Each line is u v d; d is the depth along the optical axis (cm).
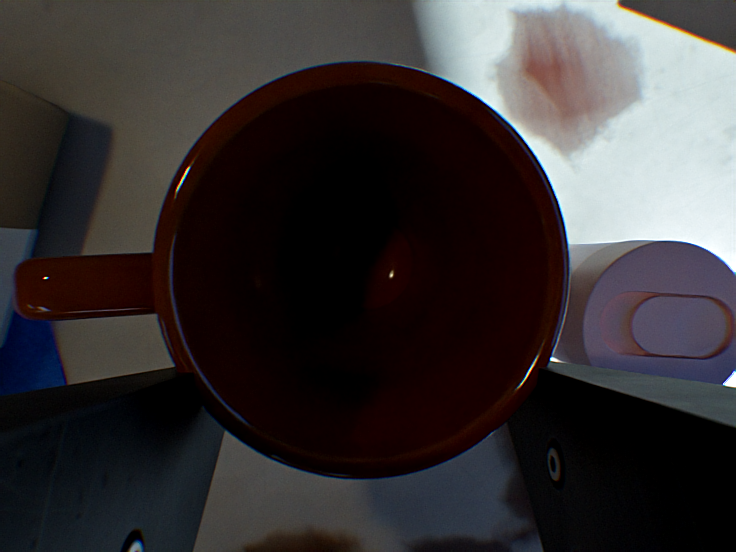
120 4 24.1
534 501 10.6
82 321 24.9
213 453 11.5
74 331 24.9
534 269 10.9
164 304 10.2
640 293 16.5
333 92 10.3
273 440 10.4
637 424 6.5
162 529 8.6
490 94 24.5
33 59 24.2
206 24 24.2
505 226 11.8
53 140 23.1
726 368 16.5
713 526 5.1
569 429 8.7
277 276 16.1
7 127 20.2
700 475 5.3
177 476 9.3
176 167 24.5
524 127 24.6
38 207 23.6
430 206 15.9
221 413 10.3
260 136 10.8
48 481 5.5
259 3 24.1
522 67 24.4
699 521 5.3
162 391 8.6
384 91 10.3
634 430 6.6
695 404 6.0
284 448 10.4
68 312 10.5
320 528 25.7
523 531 25.8
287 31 24.2
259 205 13.3
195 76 24.3
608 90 24.5
